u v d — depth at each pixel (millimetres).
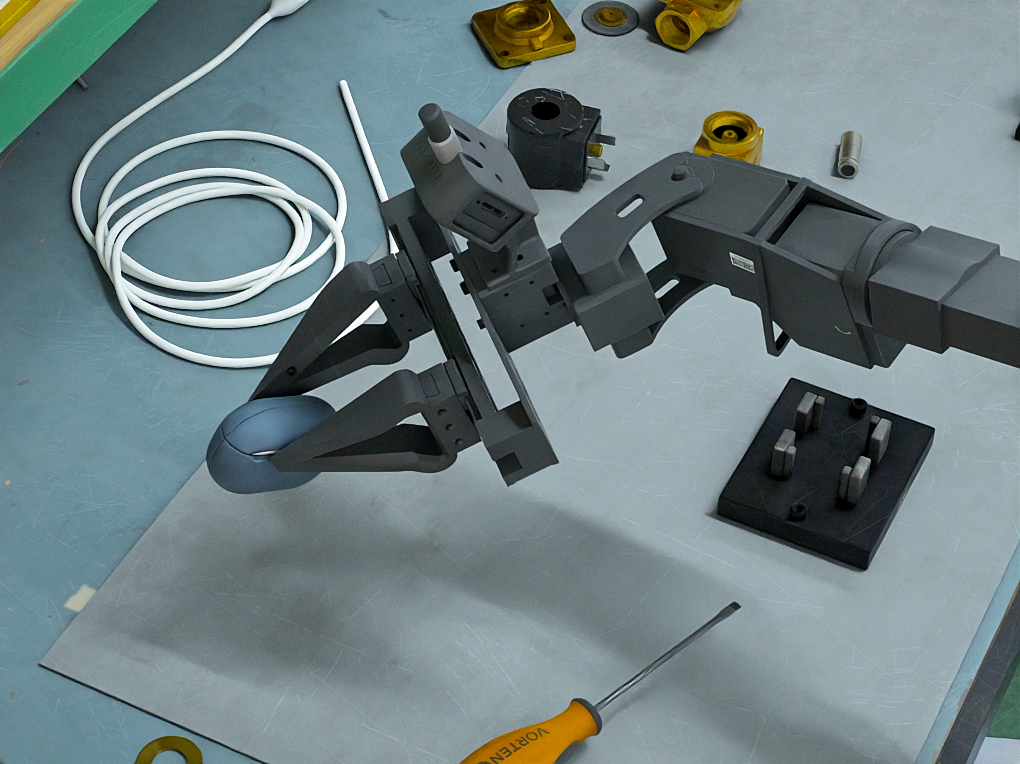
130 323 1296
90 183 1377
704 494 1213
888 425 1202
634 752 1100
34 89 981
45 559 1177
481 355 1281
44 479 1215
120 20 1025
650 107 1432
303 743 1100
